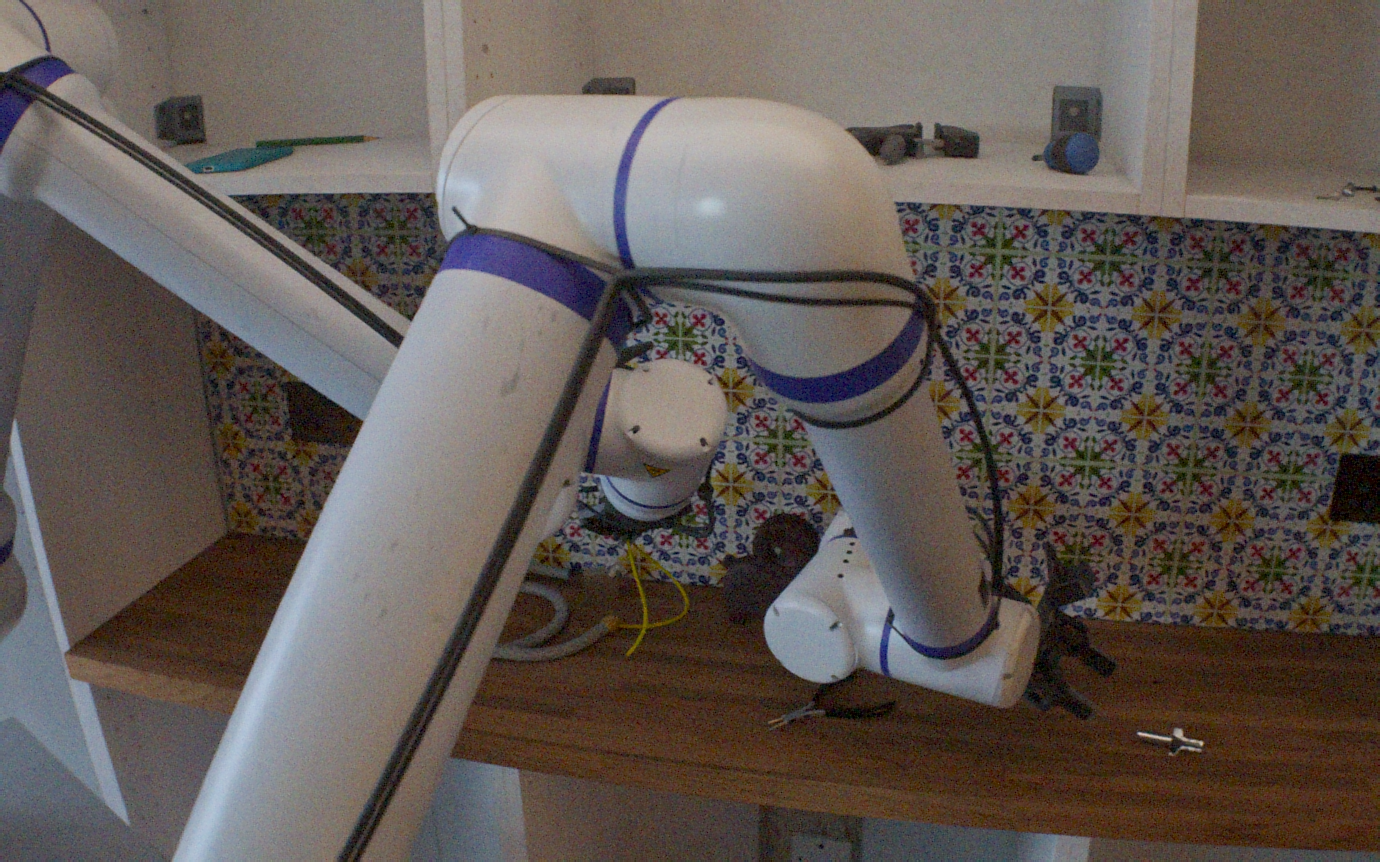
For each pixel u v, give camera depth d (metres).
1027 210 1.235
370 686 0.546
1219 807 1.017
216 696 1.246
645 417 0.986
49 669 1.735
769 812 1.595
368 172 1.008
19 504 1.661
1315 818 0.987
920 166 0.986
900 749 1.137
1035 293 1.263
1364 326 1.184
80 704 1.337
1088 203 0.870
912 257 1.283
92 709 1.334
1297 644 1.293
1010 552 1.373
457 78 0.952
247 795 0.526
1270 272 1.192
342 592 0.558
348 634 0.550
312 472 1.570
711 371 1.384
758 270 0.585
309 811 0.525
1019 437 1.323
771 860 1.625
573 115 0.640
